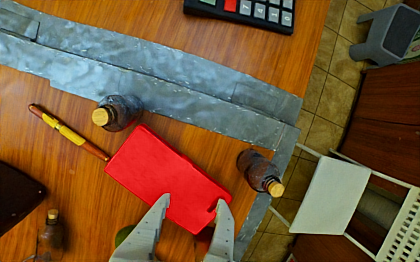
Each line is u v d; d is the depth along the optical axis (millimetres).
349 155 1131
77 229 281
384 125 930
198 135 276
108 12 251
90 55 259
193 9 242
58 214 273
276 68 294
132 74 251
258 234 1343
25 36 235
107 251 294
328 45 1157
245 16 260
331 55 1171
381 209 1096
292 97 304
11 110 237
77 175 266
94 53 259
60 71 237
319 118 1237
